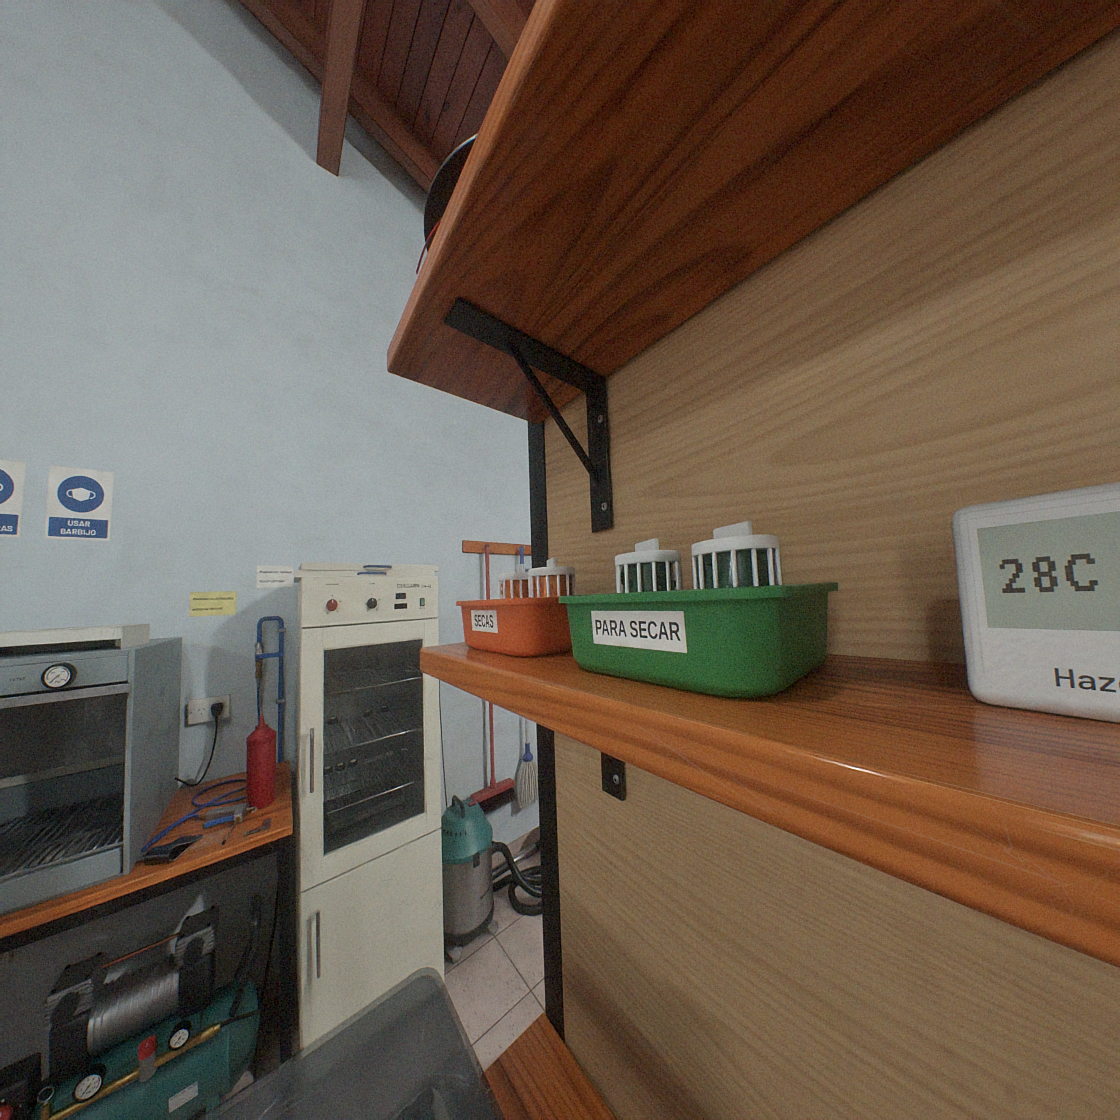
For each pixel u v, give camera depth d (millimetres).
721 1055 280
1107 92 147
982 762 84
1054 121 159
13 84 1060
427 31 1479
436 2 1402
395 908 1235
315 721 1126
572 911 428
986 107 171
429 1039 1207
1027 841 66
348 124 1777
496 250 242
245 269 1460
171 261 1307
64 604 1086
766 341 265
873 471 215
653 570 219
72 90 1150
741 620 139
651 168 197
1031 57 152
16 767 911
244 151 1479
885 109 173
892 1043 200
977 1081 173
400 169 1949
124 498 1191
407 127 1770
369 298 1792
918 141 186
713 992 287
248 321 1457
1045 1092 156
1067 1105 151
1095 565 100
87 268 1161
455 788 1901
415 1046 1188
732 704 139
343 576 1212
